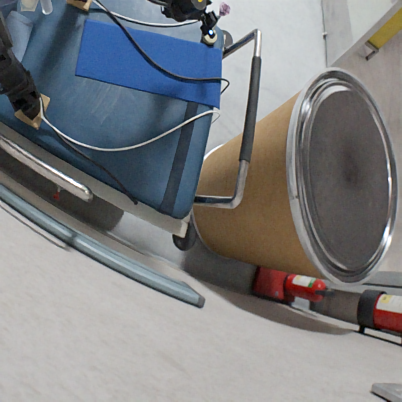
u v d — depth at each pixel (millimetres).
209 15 627
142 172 690
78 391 105
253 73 640
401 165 1195
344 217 470
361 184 493
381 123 555
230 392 138
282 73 1595
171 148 709
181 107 752
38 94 691
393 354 217
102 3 903
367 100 583
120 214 1344
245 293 1102
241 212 803
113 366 145
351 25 1340
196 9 543
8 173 1435
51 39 858
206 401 123
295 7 1805
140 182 681
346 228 458
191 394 130
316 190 512
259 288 1081
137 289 421
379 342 321
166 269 953
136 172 691
